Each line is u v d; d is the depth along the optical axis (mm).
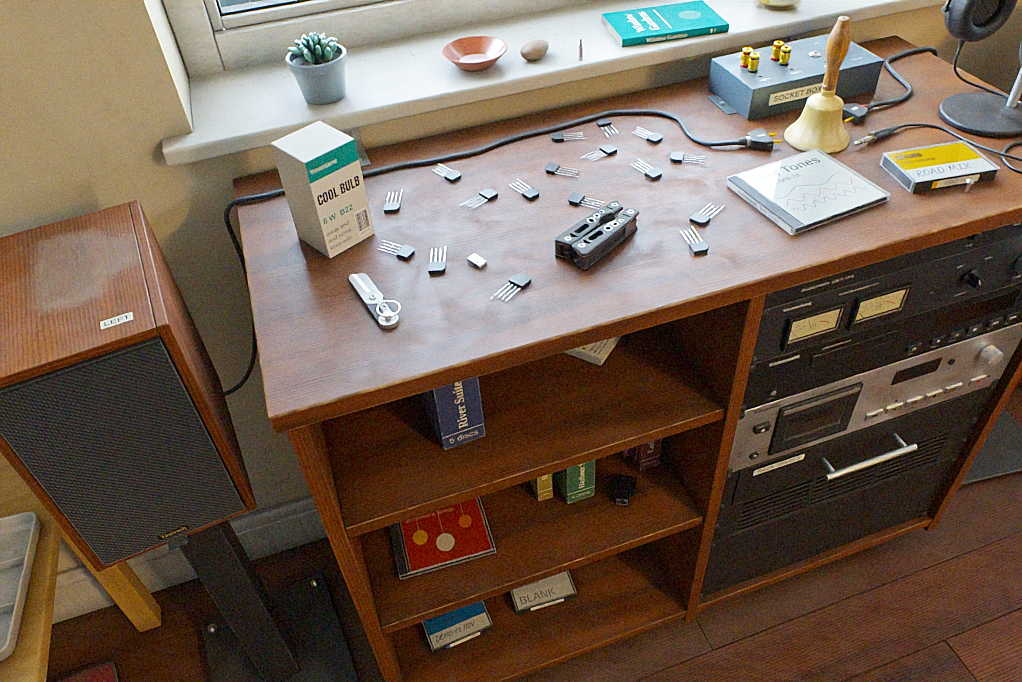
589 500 1179
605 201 949
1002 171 948
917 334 1036
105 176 1012
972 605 1438
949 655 1374
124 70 939
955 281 986
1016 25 1369
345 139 840
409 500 908
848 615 1438
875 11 1203
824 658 1382
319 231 874
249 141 1007
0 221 1005
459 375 765
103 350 736
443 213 949
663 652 1407
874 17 1210
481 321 800
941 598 1452
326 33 1164
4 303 787
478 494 926
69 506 822
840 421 1111
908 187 929
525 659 1289
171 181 1045
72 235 871
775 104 1073
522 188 981
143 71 947
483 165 1027
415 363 760
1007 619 1415
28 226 1021
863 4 1199
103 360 736
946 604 1443
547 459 940
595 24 1201
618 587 1375
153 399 787
